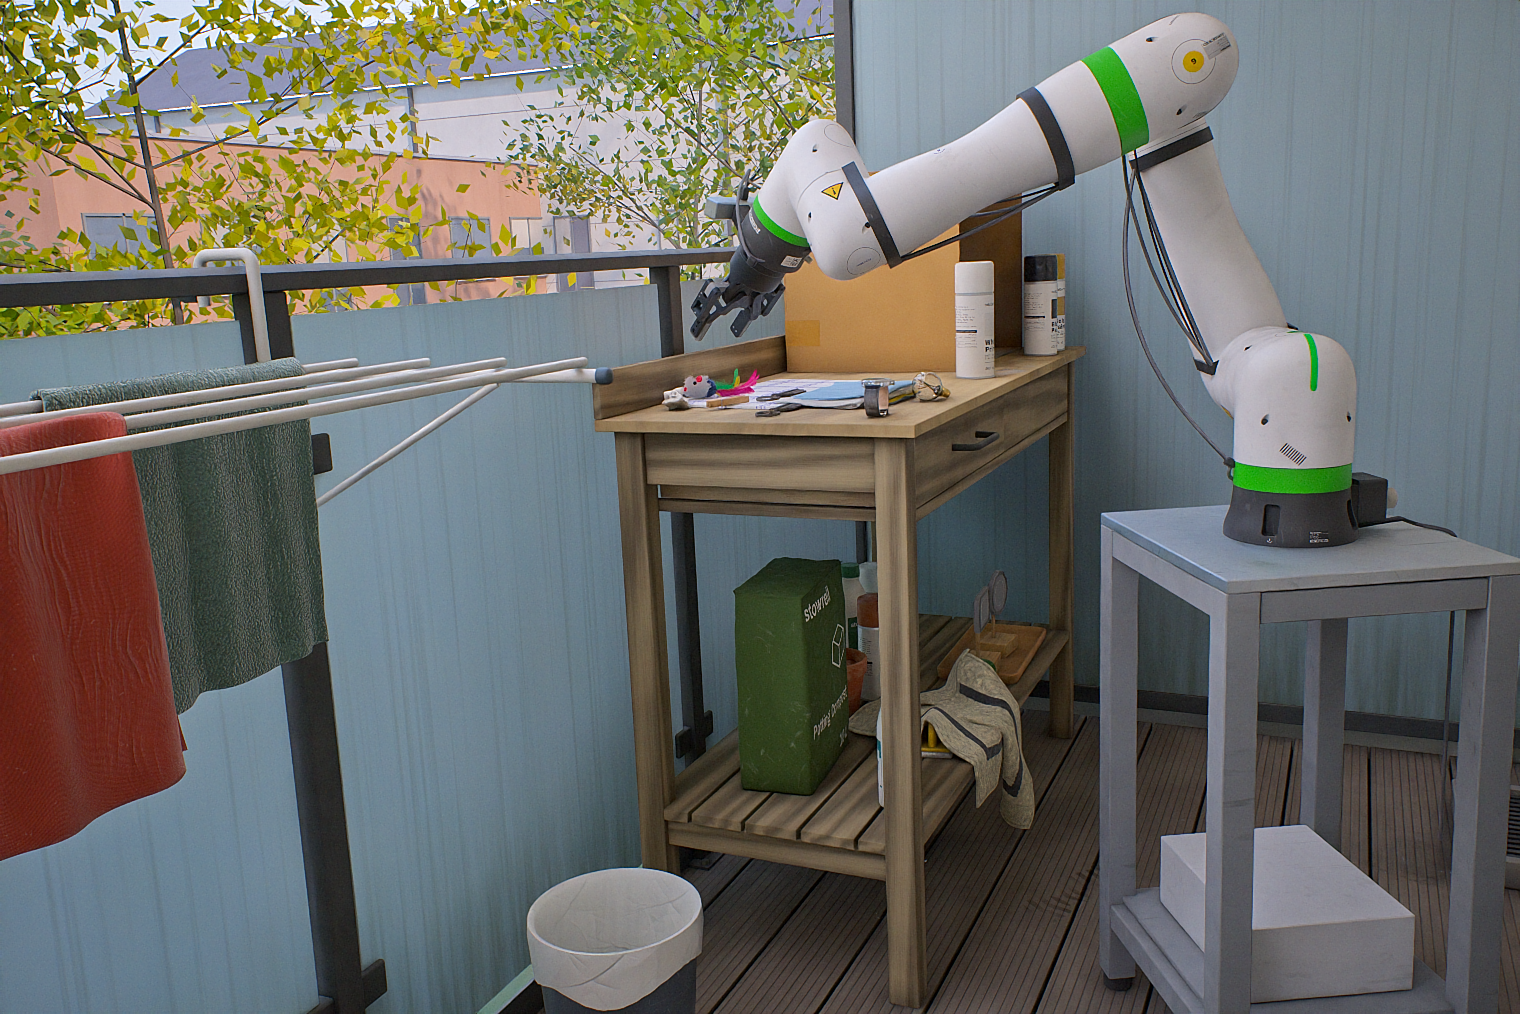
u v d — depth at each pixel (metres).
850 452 1.786
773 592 2.011
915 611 1.813
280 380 1.110
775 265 1.749
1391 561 1.501
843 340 2.433
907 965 1.895
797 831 1.937
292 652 1.239
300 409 0.885
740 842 1.986
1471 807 1.544
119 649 0.851
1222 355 1.720
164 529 1.106
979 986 1.955
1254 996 1.626
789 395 2.049
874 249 1.585
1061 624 2.841
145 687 0.868
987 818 2.512
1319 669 1.863
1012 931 2.104
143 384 1.087
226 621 1.164
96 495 0.837
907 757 1.830
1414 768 2.664
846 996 1.944
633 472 1.925
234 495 1.169
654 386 2.045
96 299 1.190
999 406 2.211
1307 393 1.553
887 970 2.008
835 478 1.803
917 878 1.872
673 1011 1.634
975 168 1.556
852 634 2.517
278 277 1.385
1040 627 2.796
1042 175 1.561
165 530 1.107
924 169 1.566
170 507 1.115
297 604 1.240
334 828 1.506
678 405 1.986
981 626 2.542
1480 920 1.563
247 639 1.190
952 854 2.373
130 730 0.863
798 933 2.125
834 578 2.163
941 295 2.339
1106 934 1.920
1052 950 2.044
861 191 1.579
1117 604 1.813
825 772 2.107
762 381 2.348
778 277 1.788
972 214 1.606
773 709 2.030
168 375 1.115
